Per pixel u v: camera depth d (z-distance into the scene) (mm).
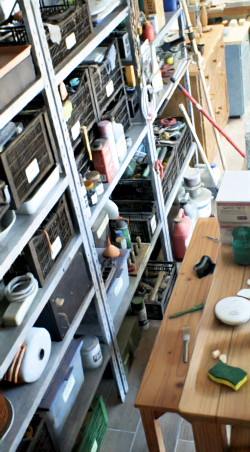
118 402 2923
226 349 2054
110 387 3012
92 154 2637
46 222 2236
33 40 1977
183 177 4090
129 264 3114
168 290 3463
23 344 2067
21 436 1957
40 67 2026
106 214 3227
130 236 3368
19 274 2119
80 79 2570
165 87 3635
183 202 3848
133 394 2950
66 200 2439
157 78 3572
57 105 2155
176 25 5337
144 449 2675
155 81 3569
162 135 3926
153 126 4180
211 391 1912
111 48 2906
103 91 2813
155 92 3591
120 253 2962
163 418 2800
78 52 2346
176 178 3902
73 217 2393
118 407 2897
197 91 4224
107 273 2826
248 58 5580
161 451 2555
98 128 2700
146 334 3292
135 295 3554
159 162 3337
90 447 2609
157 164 3300
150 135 3281
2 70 1816
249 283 2313
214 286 2346
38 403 2066
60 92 2449
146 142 3287
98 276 2569
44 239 2141
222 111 5092
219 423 1841
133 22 2897
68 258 2276
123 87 3075
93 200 2530
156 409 2341
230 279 2366
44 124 2138
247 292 2272
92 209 2536
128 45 3159
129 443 2714
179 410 1875
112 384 3028
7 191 1874
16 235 1946
